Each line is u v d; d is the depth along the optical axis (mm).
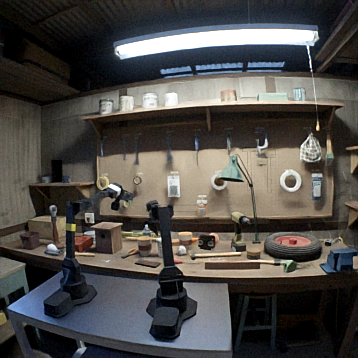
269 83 1505
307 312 1556
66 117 1906
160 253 1392
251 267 1147
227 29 1090
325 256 1182
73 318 778
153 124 1685
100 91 1804
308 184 1471
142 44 1239
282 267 1127
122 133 1754
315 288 1020
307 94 1447
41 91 1673
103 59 2395
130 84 1739
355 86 1342
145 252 1412
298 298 1569
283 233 1473
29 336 1508
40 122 1967
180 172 1674
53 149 1963
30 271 1786
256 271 1117
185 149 1653
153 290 1036
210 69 2714
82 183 1721
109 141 1822
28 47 1271
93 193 1894
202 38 1155
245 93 1554
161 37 1136
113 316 816
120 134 1794
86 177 1898
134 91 1742
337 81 1374
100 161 1816
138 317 816
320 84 1414
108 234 1444
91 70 2543
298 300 1570
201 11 1619
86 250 1506
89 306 876
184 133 1645
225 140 1583
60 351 1404
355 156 1333
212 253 1365
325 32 1355
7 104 1555
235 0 1454
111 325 756
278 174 1517
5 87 1431
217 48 2181
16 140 1689
